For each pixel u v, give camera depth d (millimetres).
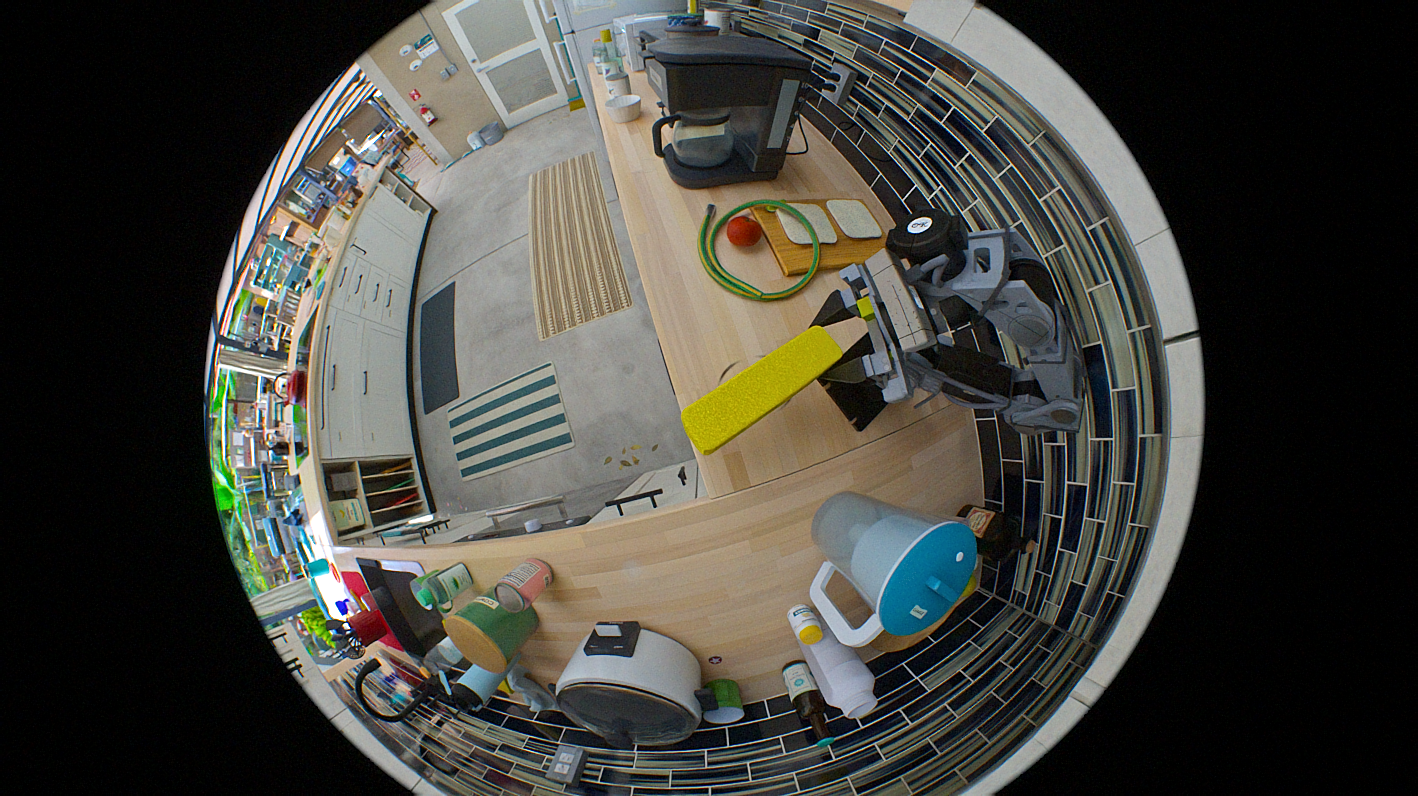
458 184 1518
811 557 435
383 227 864
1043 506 261
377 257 884
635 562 430
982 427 437
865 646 414
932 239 139
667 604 423
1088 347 145
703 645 415
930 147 270
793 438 452
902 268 183
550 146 1542
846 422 455
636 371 1384
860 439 453
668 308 466
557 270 1422
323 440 503
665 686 265
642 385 1379
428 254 1443
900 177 395
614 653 307
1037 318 104
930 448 454
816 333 304
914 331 175
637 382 1380
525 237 1448
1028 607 225
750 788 135
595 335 1396
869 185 498
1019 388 208
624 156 501
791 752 214
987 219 257
